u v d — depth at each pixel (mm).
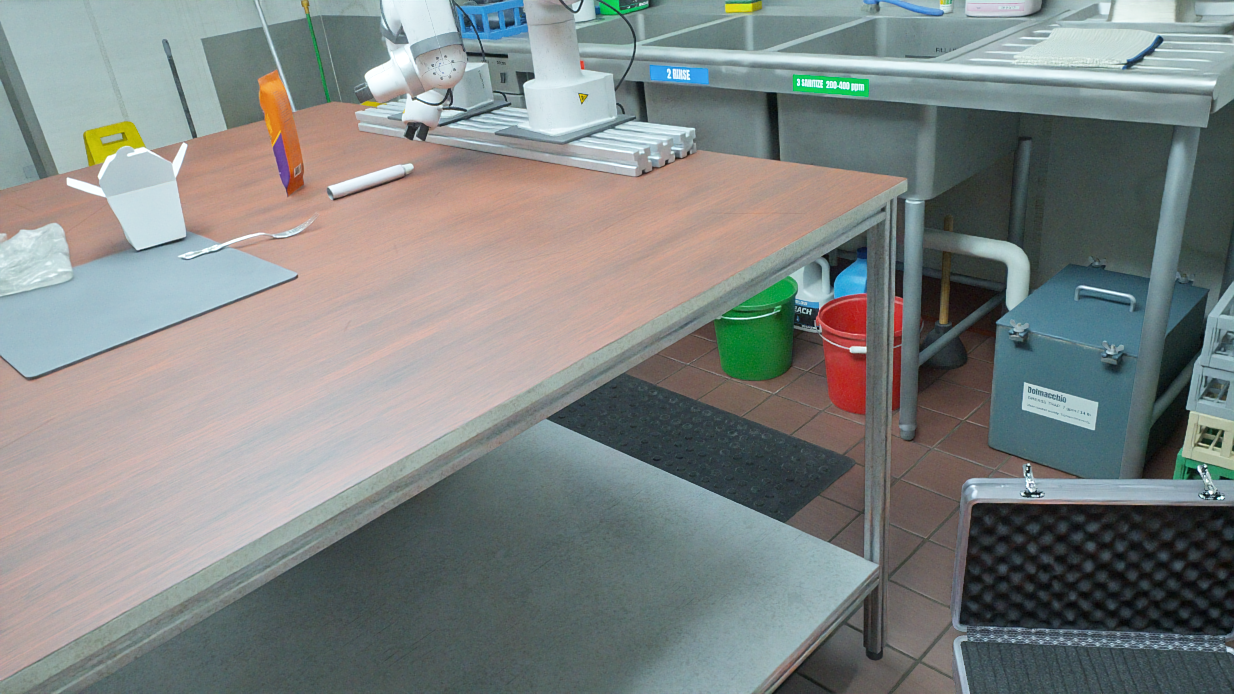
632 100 2569
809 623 1510
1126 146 2311
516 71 2810
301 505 766
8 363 1094
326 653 1571
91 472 850
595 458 2007
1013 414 2184
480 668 1502
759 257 1130
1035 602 1596
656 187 1424
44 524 783
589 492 1899
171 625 709
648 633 1530
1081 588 1557
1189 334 2121
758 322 2588
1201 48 1755
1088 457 2092
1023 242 2596
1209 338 1695
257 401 939
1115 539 1493
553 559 1724
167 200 1400
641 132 1588
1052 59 1754
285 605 1692
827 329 2404
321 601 1691
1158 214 2320
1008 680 1554
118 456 871
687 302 1042
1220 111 2140
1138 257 2394
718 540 1720
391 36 1613
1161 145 2254
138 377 1021
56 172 4106
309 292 1193
